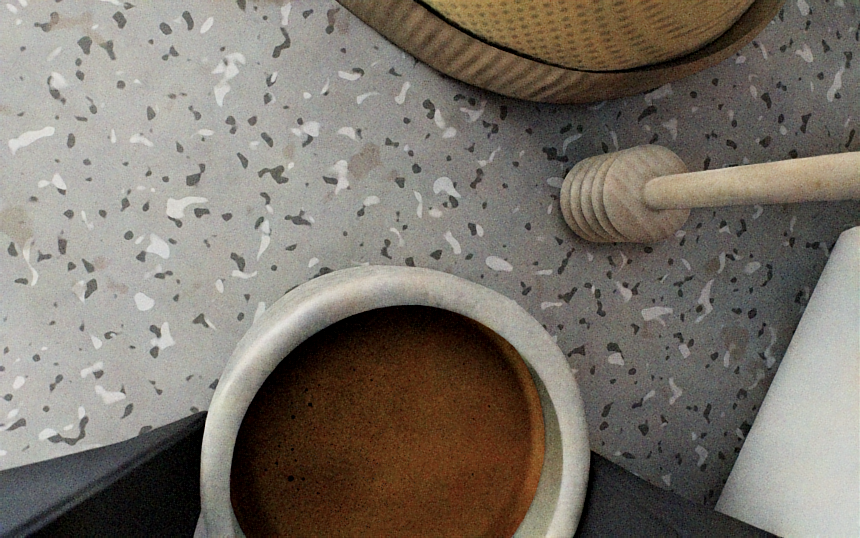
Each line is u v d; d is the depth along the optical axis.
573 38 0.136
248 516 0.118
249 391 0.104
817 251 0.196
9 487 0.082
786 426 0.165
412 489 0.126
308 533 0.122
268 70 0.159
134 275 0.154
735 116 0.188
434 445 0.127
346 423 0.123
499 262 0.174
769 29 0.190
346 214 0.164
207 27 0.155
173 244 0.155
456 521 0.128
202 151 0.156
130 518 0.096
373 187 0.166
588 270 0.180
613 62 0.141
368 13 0.153
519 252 0.175
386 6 0.144
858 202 0.199
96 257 0.152
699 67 0.147
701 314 0.188
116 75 0.151
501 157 0.173
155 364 0.156
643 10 0.134
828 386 0.160
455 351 0.127
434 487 0.127
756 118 0.190
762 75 0.190
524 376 0.129
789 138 0.192
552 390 0.117
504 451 0.130
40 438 0.151
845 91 0.196
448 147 0.170
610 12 0.133
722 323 0.190
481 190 0.172
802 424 0.161
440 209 0.170
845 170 0.101
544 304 0.177
